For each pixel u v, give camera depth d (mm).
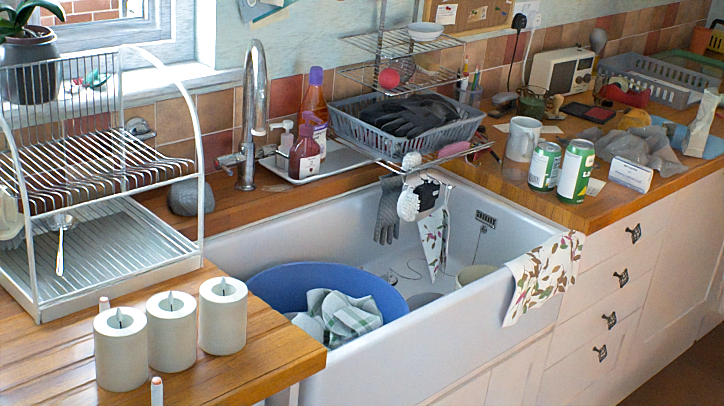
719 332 3231
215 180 1873
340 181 1947
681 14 3260
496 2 2390
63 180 1639
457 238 2130
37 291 1420
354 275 1826
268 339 1372
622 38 3012
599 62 2853
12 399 1187
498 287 1711
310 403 1417
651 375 2918
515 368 1967
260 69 1578
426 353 1610
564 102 2609
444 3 2231
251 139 1800
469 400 1862
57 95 1510
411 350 1566
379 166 2032
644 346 2572
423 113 1940
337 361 1413
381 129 1865
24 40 1454
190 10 1787
